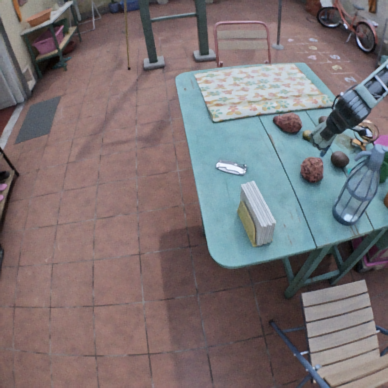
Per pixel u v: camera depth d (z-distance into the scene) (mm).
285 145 1039
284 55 3040
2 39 2303
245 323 1317
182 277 1513
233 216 869
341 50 3180
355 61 2974
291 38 3404
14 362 1176
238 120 1150
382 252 1146
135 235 1703
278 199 891
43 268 1588
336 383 540
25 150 2352
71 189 1984
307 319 890
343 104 611
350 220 773
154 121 2375
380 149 589
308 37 3445
